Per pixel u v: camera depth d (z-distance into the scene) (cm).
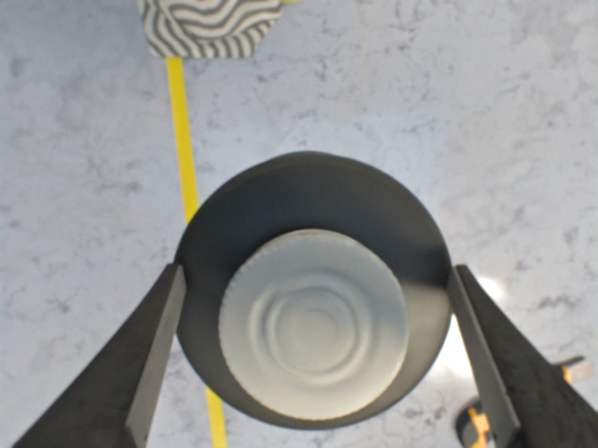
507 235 53.5
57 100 49.8
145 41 49.5
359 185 14.9
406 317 13.0
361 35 50.4
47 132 50.2
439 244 15.3
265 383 13.2
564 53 51.5
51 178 50.7
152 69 49.9
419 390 55.2
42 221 51.2
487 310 13.1
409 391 16.0
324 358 13.1
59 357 53.0
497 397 11.3
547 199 53.3
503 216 53.3
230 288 12.8
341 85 50.9
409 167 52.2
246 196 14.9
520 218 53.4
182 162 51.1
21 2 48.6
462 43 50.9
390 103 51.3
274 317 12.9
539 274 54.2
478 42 51.0
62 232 51.4
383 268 12.8
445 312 15.6
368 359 13.2
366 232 14.9
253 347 13.1
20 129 50.0
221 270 15.0
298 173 14.8
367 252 12.8
